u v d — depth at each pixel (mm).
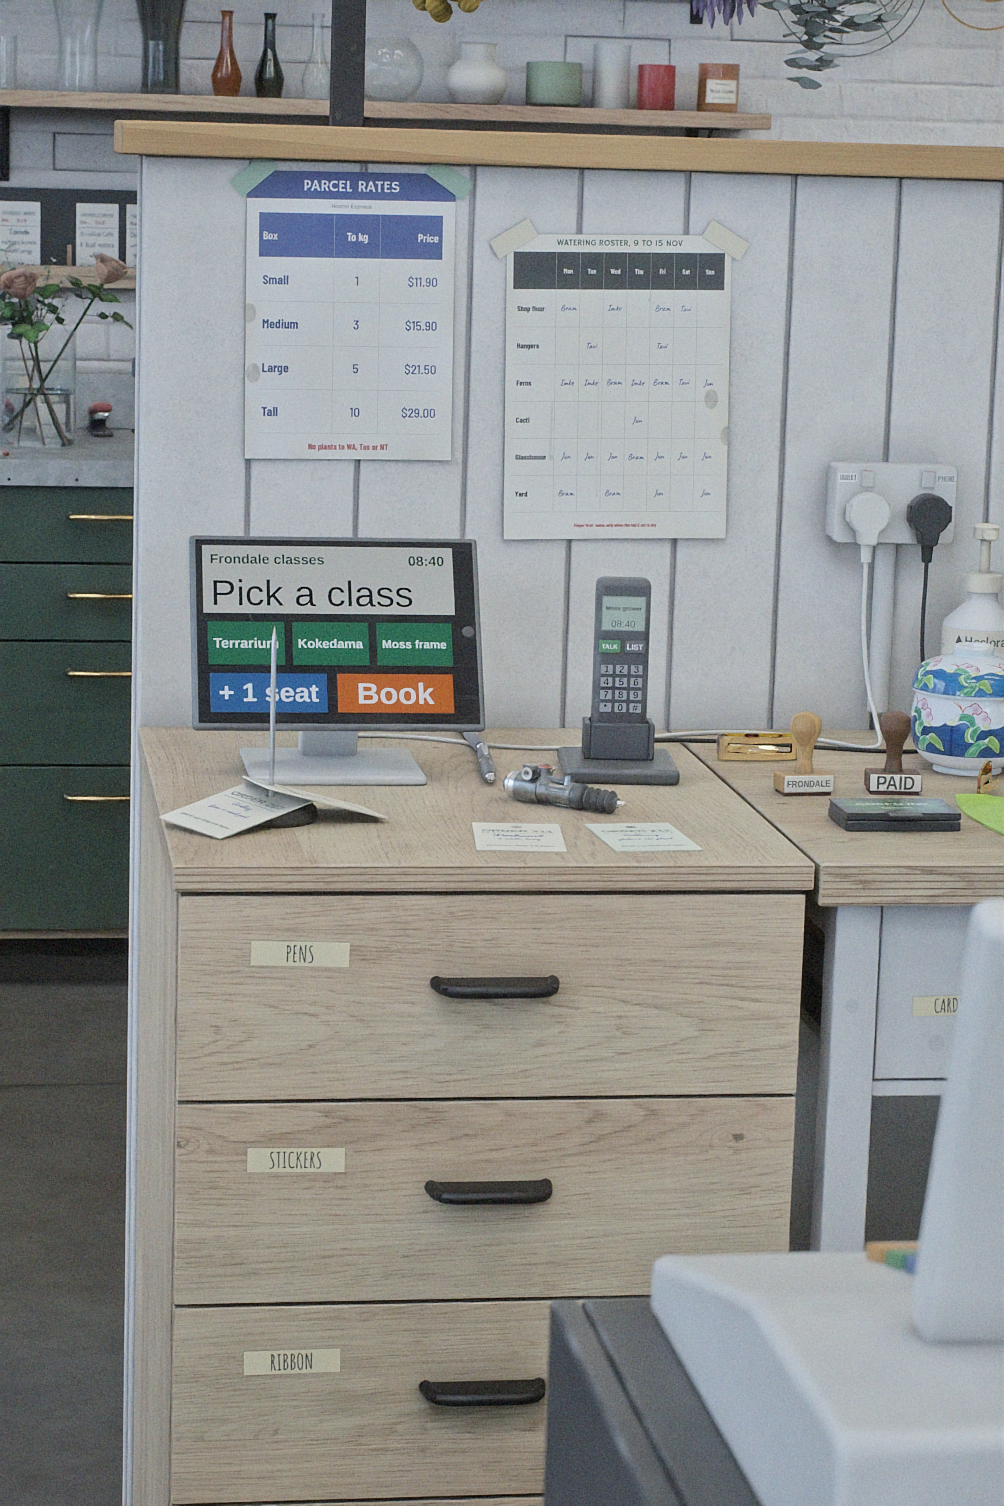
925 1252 1067
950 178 3158
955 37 6314
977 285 3177
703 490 3170
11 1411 3867
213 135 3031
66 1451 3756
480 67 6037
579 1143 2641
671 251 3128
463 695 2900
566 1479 1251
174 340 3078
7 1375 3978
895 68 6308
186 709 3140
